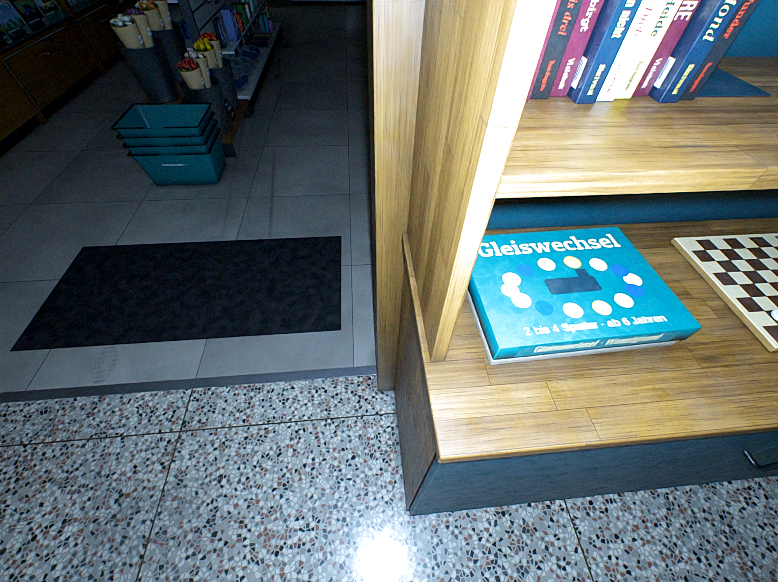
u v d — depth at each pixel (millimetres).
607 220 701
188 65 1890
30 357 1321
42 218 1842
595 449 497
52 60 2583
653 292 516
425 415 565
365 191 2083
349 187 2105
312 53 3679
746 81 415
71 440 1134
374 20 408
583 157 287
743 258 634
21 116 2319
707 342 528
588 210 675
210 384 1270
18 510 1007
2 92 2203
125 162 2215
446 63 322
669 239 681
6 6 2341
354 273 1649
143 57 1853
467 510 1039
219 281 1588
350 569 942
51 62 2574
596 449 498
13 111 2267
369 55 529
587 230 605
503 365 493
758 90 393
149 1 1954
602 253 568
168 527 991
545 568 956
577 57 339
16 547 953
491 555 971
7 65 2258
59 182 2055
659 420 448
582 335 463
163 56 1926
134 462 1097
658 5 302
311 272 1640
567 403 459
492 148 242
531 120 329
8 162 2177
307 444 1147
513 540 994
